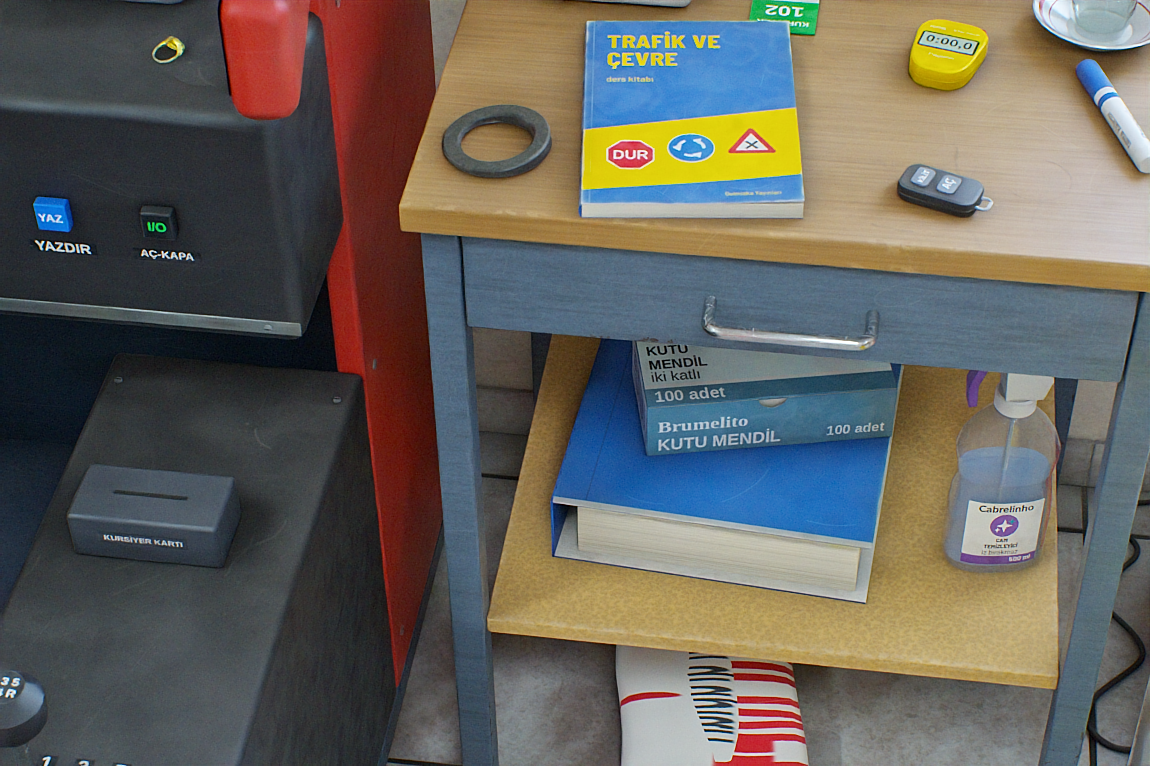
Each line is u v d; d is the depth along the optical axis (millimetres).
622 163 1626
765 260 1599
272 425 1837
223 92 1567
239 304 1662
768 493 1967
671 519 1946
